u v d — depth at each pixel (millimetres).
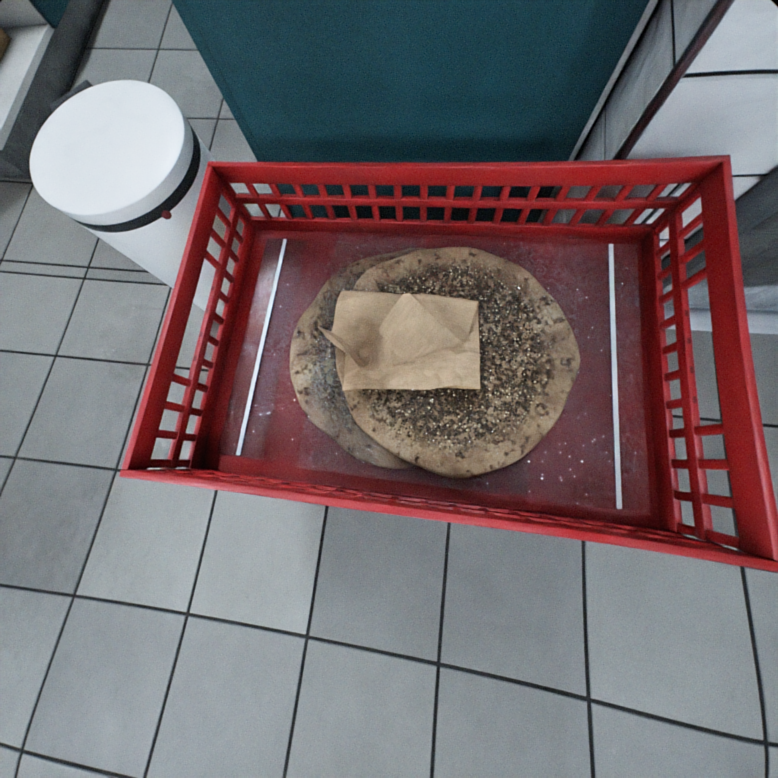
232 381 455
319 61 401
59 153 503
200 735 692
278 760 668
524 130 447
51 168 499
